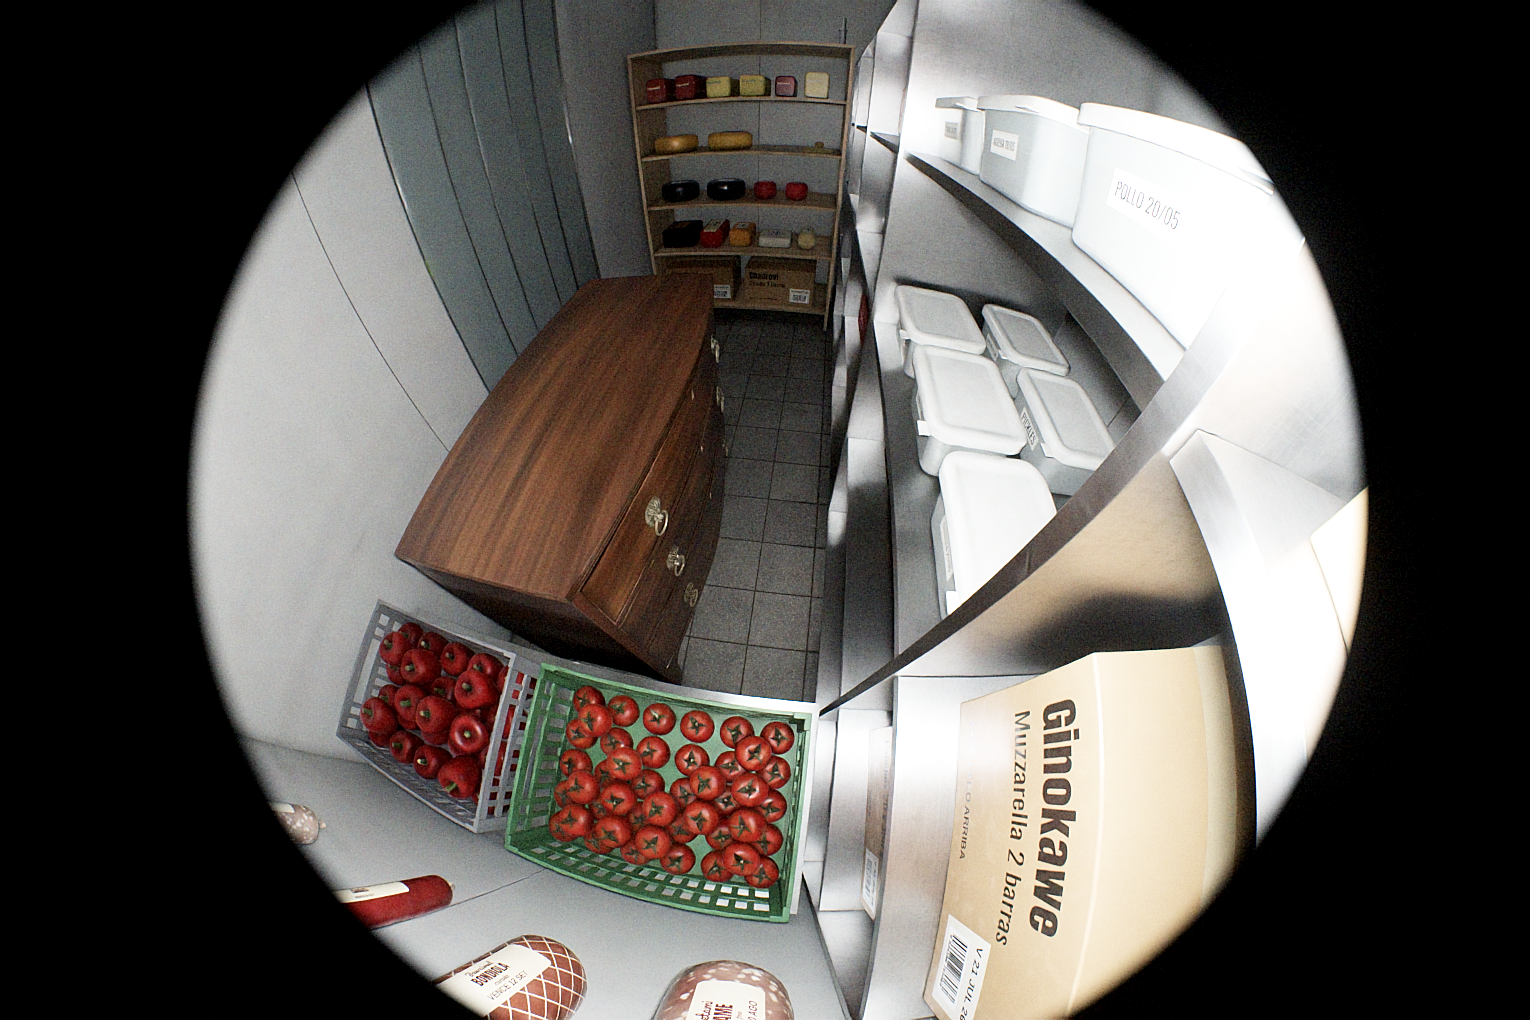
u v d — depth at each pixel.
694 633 1.300
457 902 0.248
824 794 0.904
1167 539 0.137
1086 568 0.167
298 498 0.419
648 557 0.762
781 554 1.482
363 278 0.472
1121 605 0.207
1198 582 0.172
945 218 0.581
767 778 0.603
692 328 0.887
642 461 0.648
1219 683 0.166
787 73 1.339
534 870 0.455
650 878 0.463
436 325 0.748
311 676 0.414
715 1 0.951
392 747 0.499
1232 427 0.077
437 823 0.449
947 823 0.301
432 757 0.515
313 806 0.218
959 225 0.585
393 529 0.708
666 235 1.962
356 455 0.572
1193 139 0.058
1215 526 0.074
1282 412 0.063
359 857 0.200
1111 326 0.124
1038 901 0.142
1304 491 0.072
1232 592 0.064
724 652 1.267
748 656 1.263
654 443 0.672
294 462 0.402
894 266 0.686
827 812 0.873
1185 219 0.090
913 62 0.348
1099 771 0.153
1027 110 0.168
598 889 0.471
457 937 0.179
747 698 0.738
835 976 0.264
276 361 0.316
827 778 0.930
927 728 0.363
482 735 0.524
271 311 0.271
